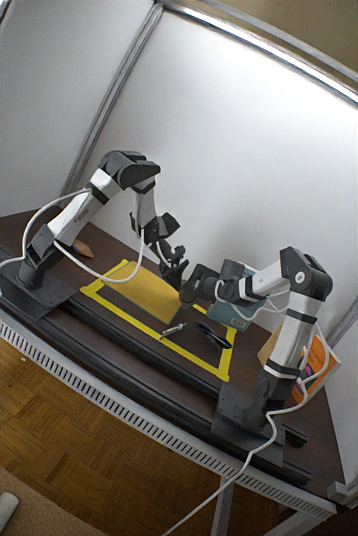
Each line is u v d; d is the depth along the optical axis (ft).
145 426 2.304
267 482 2.207
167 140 4.336
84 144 4.461
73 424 4.886
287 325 2.489
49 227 2.598
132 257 4.553
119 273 3.953
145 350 2.808
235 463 2.259
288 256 2.596
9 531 1.381
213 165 4.286
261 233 4.358
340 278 4.257
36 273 2.586
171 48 4.021
